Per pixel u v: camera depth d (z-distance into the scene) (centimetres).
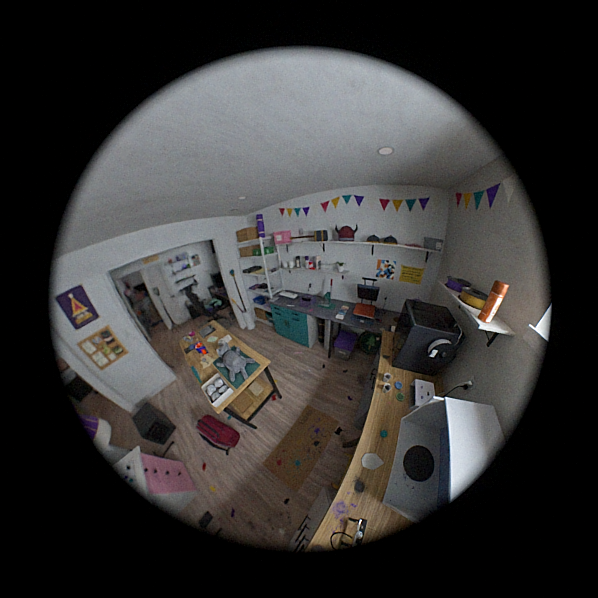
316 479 60.6
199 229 167.4
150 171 30.0
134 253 93.6
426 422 38.4
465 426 16.2
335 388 153.9
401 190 93.6
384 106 17.0
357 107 20.8
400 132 27.9
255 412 108.3
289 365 197.3
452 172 39.4
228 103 16.0
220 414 121.0
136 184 31.3
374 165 66.9
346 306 184.0
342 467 67.8
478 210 34.9
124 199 34.3
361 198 122.5
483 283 38.9
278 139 43.3
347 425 107.4
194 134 24.1
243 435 101.1
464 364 43.9
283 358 211.0
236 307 266.3
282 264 239.3
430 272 112.6
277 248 223.3
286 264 217.5
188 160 38.4
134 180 27.8
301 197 160.9
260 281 299.9
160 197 58.6
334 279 194.7
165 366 144.6
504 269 23.0
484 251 36.6
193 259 336.8
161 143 19.4
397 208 105.8
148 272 222.8
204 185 73.1
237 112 21.1
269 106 21.5
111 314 75.4
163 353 209.3
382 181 93.3
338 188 129.1
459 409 22.4
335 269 184.6
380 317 139.8
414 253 116.6
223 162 53.1
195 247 332.7
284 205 180.9
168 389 136.9
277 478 62.3
